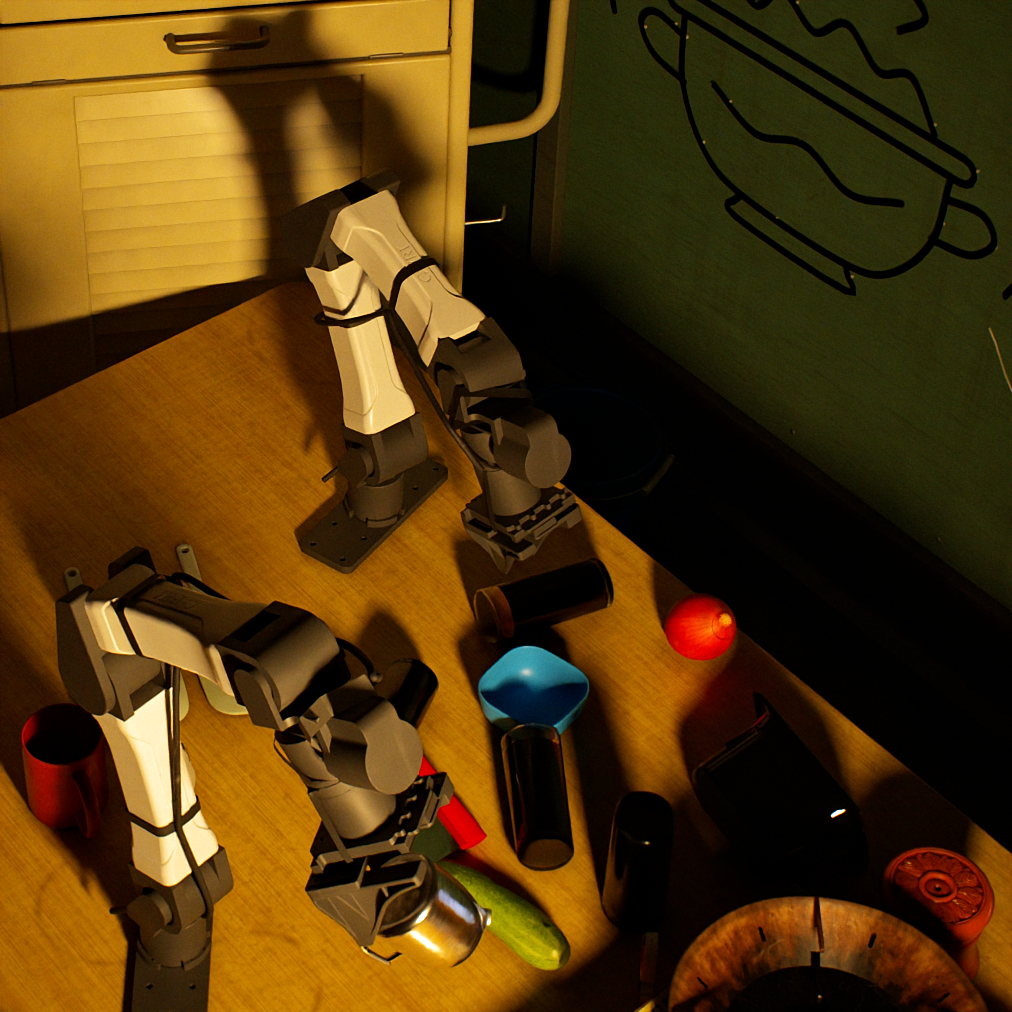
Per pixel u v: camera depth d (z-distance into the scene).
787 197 3.417
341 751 1.941
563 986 2.368
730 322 3.633
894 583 3.586
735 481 3.803
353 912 2.046
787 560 3.723
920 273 3.260
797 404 3.582
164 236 3.158
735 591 3.780
